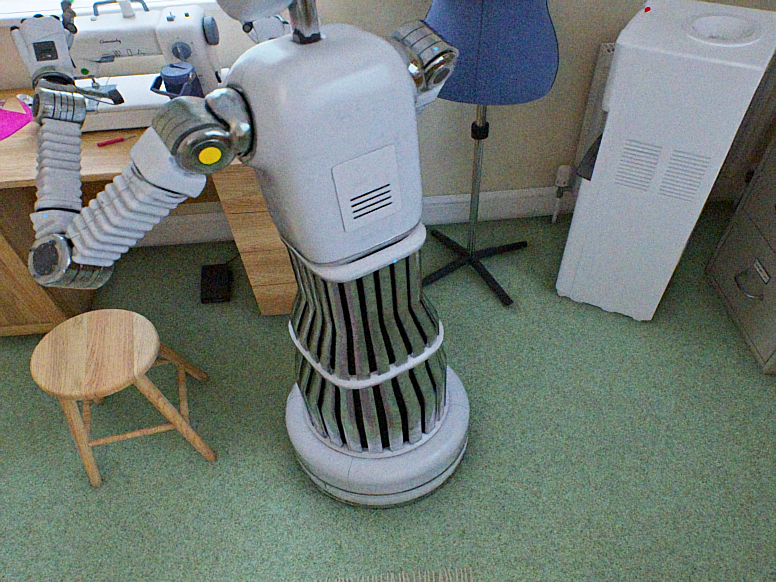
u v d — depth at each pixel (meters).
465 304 2.232
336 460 1.597
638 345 2.075
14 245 1.856
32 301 2.039
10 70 1.920
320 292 1.195
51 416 2.006
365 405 1.412
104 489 1.829
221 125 0.910
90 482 1.846
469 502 1.747
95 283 1.065
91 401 2.036
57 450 1.923
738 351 2.040
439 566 1.637
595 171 1.784
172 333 2.210
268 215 1.798
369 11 1.849
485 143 2.248
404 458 1.589
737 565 1.601
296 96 0.879
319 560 1.663
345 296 1.204
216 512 1.765
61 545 1.724
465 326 2.164
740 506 1.702
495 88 1.620
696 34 1.487
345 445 1.600
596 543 1.656
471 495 1.760
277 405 1.989
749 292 2.009
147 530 1.741
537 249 2.400
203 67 1.629
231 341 2.173
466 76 1.613
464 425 1.666
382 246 1.145
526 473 1.796
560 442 1.855
